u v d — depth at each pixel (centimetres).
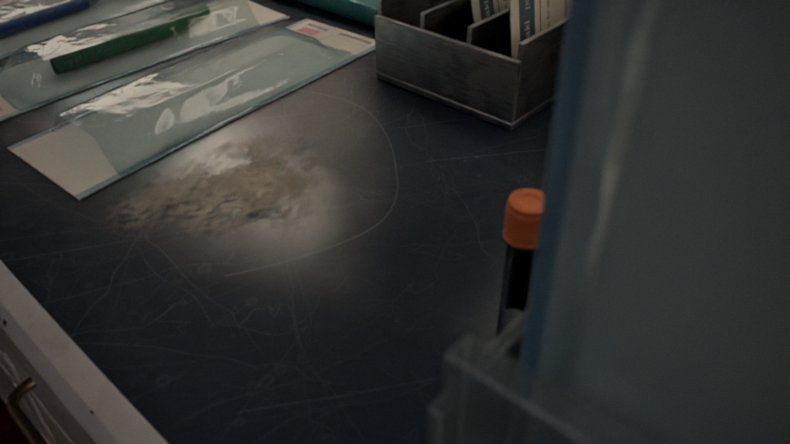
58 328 30.2
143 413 26.5
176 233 35.9
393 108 46.9
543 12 45.2
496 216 36.8
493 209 37.3
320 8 62.4
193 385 27.6
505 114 43.8
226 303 31.6
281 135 44.1
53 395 28.9
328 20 60.6
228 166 41.1
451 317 30.7
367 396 27.2
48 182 39.9
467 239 35.3
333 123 45.3
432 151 42.3
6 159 42.1
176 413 26.5
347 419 26.3
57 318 30.7
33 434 37.4
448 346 29.3
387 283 32.6
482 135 43.9
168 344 29.5
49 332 30.0
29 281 32.8
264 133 44.3
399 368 28.3
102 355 28.9
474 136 43.8
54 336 29.8
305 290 32.2
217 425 26.1
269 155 42.1
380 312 31.0
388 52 48.6
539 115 46.0
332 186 39.3
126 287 32.5
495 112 44.3
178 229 36.1
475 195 38.4
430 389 27.4
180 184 39.6
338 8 60.3
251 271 33.4
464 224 36.3
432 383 27.7
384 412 26.5
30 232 36.0
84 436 28.0
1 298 31.8
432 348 29.2
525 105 44.2
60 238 35.6
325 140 43.5
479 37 44.1
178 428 25.9
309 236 35.6
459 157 41.7
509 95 42.8
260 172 40.5
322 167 40.9
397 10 49.0
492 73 43.0
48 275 33.2
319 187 39.2
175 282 32.7
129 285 32.6
